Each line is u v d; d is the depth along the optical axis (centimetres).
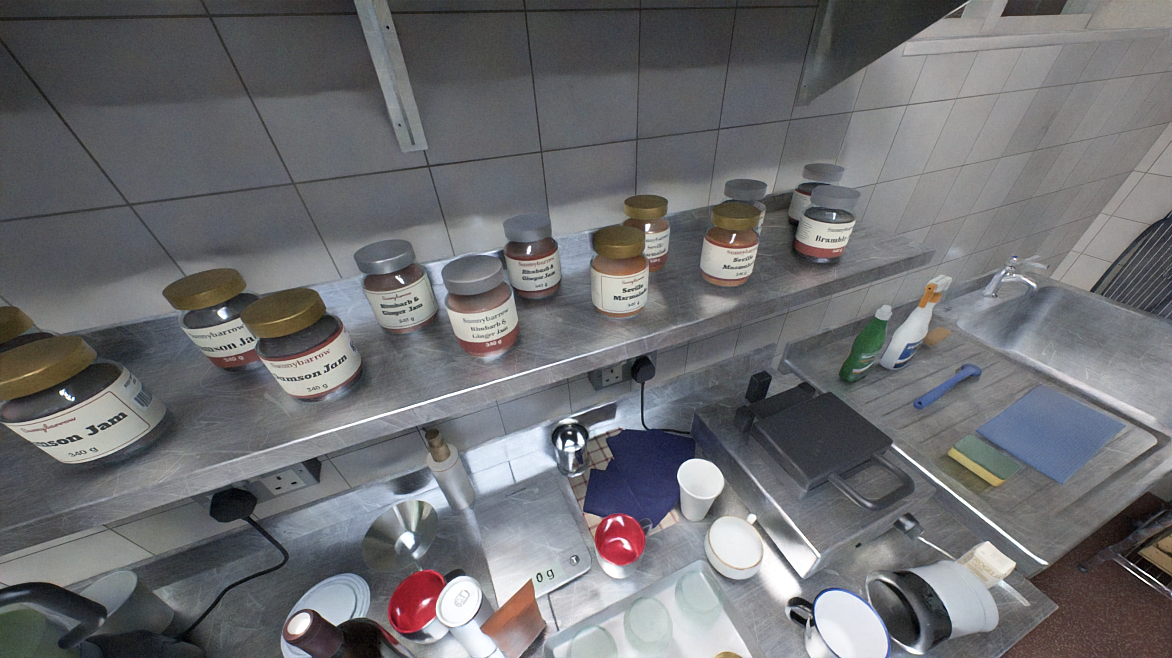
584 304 52.4
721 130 64.0
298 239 48.9
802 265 59.2
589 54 50.3
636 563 63.3
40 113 35.5
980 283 134.6
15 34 32.7
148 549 65.1
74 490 32.3
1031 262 121.4
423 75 44.8
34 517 30.5
